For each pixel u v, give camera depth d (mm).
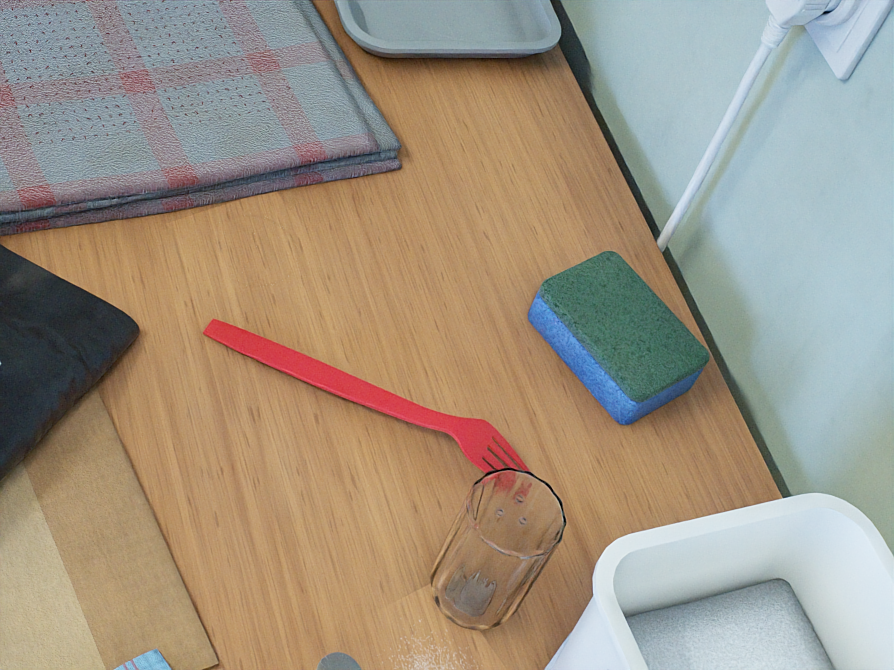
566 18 1082
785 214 852
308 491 752
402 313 842
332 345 815
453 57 990
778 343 871
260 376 789
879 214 774
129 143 843
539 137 967
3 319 729
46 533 696
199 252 831
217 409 768
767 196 867
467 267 878
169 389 768
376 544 743
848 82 787
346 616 713
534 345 853
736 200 897
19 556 685
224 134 866
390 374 813
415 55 975
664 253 983
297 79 914
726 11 888
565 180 948
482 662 717
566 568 764
